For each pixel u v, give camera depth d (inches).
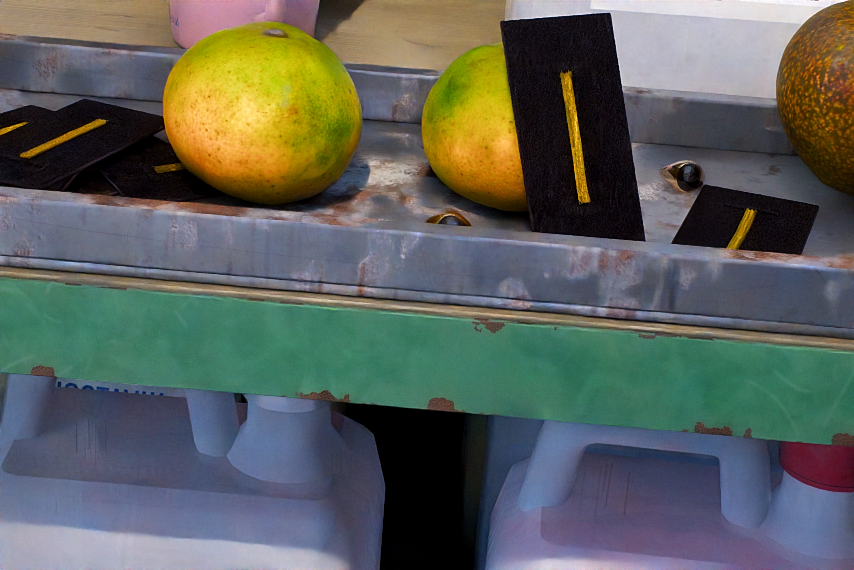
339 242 25.27
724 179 30.46
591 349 25.44
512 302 25.55
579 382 25.69
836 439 25.87
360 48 36.15
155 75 31.66
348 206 28.23
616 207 27.34
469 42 37.03
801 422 25.78
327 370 25.82
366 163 29.96
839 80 27.76
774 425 25.82
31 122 29.43
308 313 25.43
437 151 27.85
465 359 25.62
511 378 25.72
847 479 29.58
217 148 26.75
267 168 26.80
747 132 31.54
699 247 25.42
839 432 25.81
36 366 26.04
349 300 25.56
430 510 47.52
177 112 27.07
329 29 37.16
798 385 25.52
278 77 26.68
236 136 26.62
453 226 25.48
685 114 31.46
